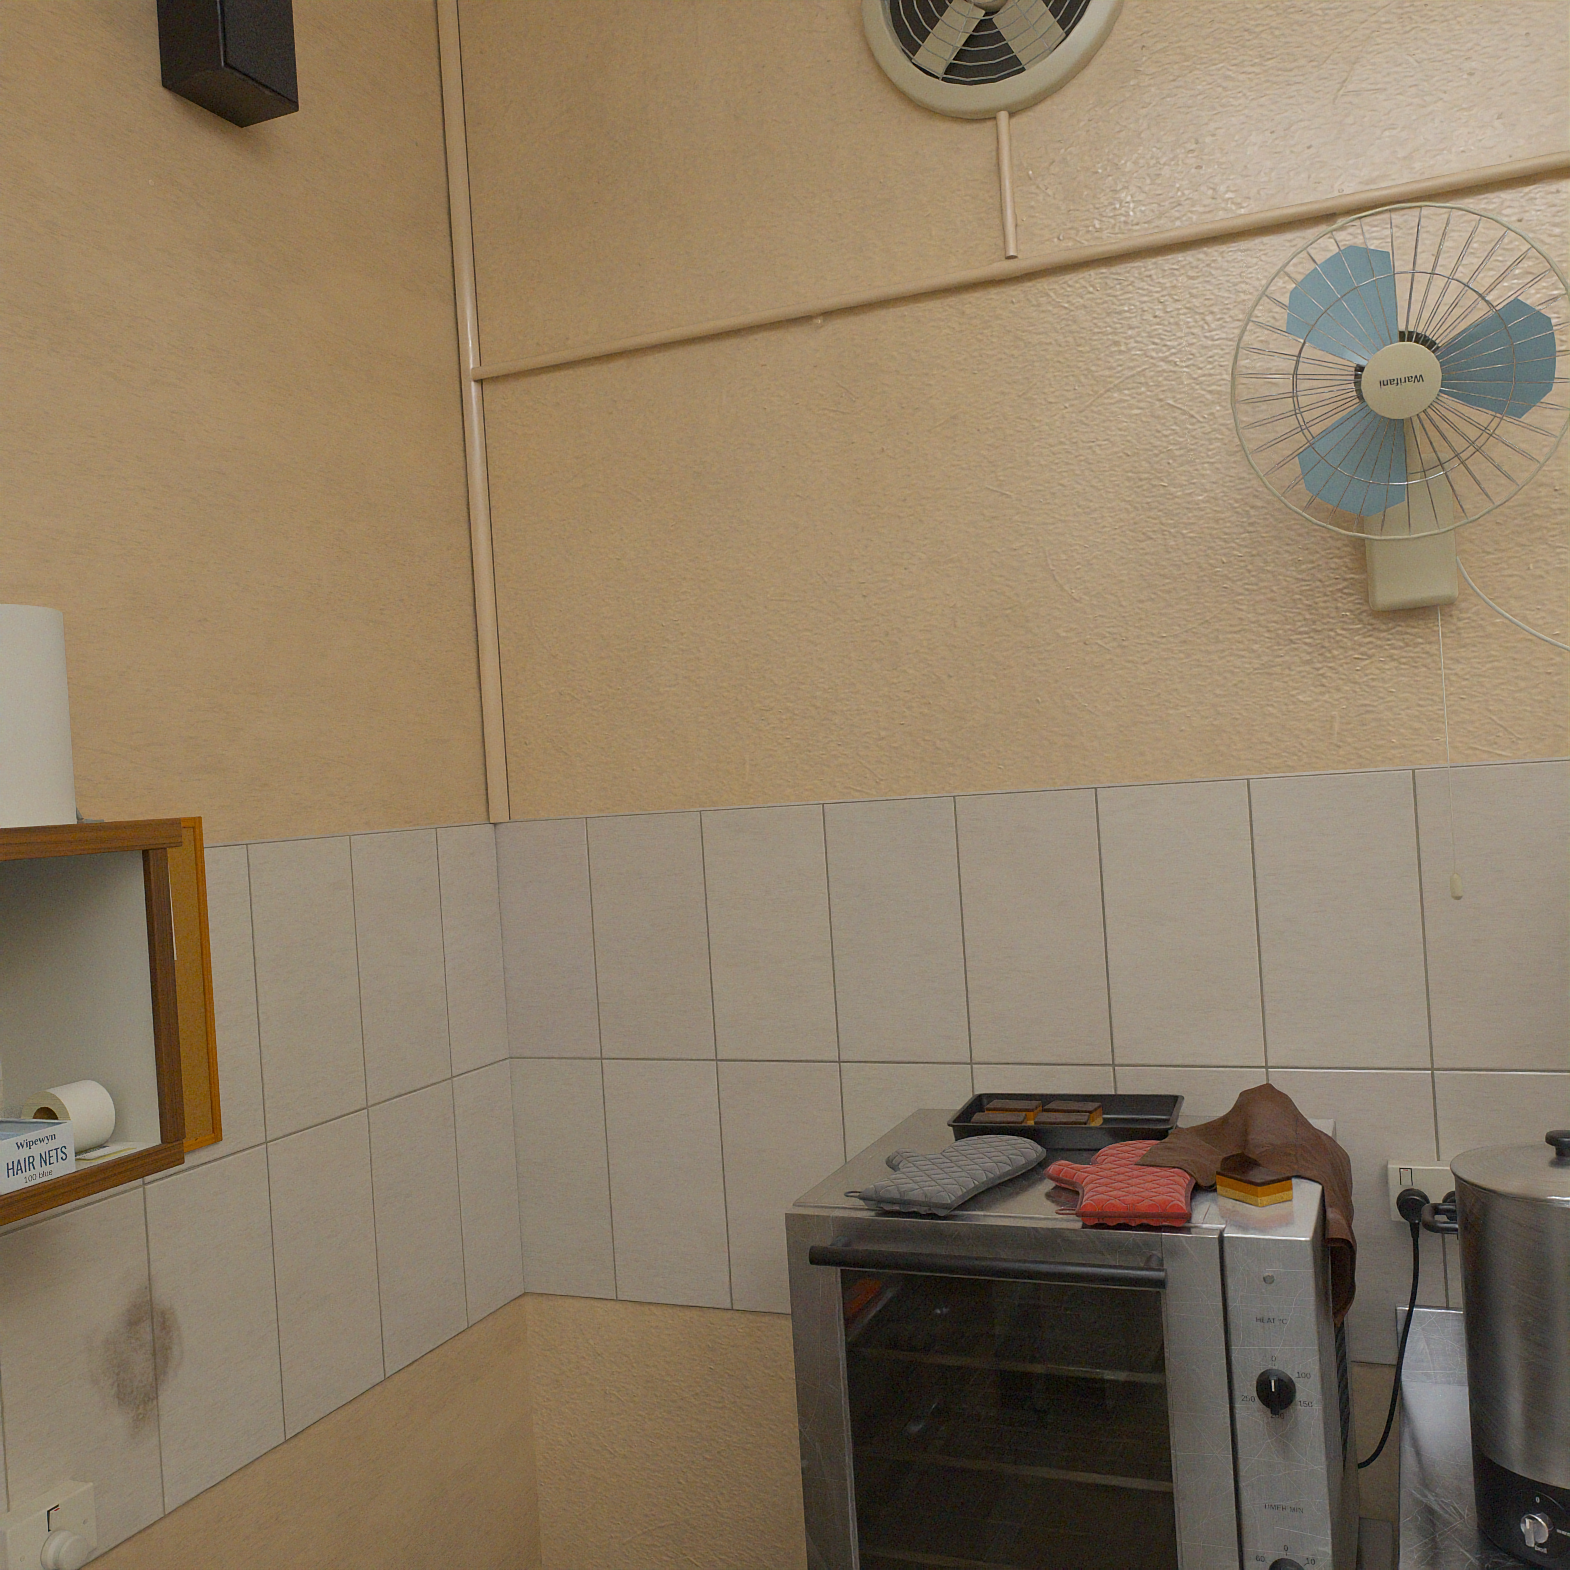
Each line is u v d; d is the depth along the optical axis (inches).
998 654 89.24
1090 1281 62.51
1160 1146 72.48
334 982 86.72
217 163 82.23
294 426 86.76
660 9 96.76
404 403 96.61
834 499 93.00
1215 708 84.50
